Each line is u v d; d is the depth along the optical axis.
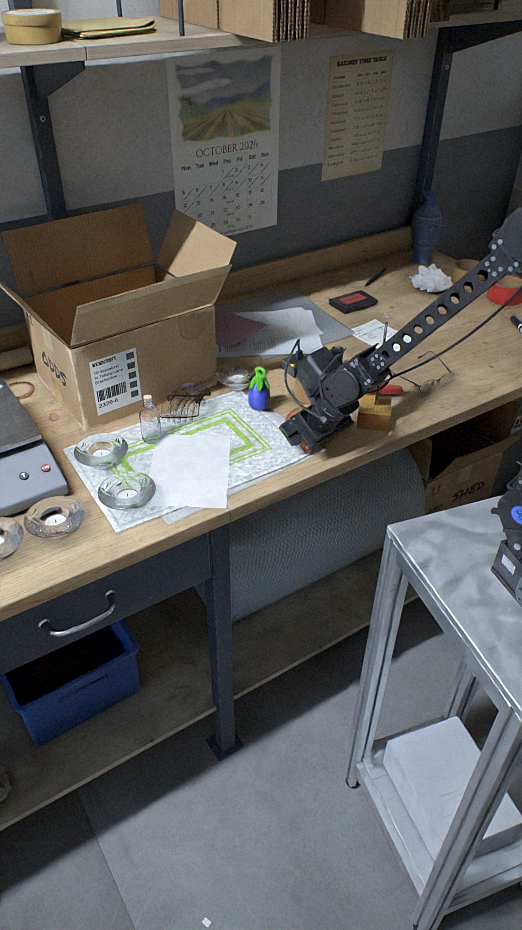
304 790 1.710
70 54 1.057
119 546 1.131
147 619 1.878
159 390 1.434
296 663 1.779
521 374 1.555
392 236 2.063
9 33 1.066
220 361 1.596
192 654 1.790
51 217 1.480
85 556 1.113
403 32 1.118
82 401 1.333
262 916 1.495
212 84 1.547
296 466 1.295
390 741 1.548
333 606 1.914
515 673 0.944
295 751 1.789
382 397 1.408
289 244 1.911
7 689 1.507
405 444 1.389
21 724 1.635
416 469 1.890
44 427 1.391
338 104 1.751
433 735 1.560
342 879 1.553
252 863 1.578
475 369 1.571
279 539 1.694
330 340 1.675
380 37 1.714
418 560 1.108
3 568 1.093
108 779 1.730
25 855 1.591
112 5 1.355
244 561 1.652
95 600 1.191
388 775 1.589
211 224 1.740
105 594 1.194
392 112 1.857
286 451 1.324
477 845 1.178
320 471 1.285
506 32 1.641
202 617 1.883
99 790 1.708
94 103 1.436
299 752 1.787
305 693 1.922
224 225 1.763
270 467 1.286
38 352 1.460
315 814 1.664
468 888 1.416
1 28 1.218
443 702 1.901
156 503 1.206
